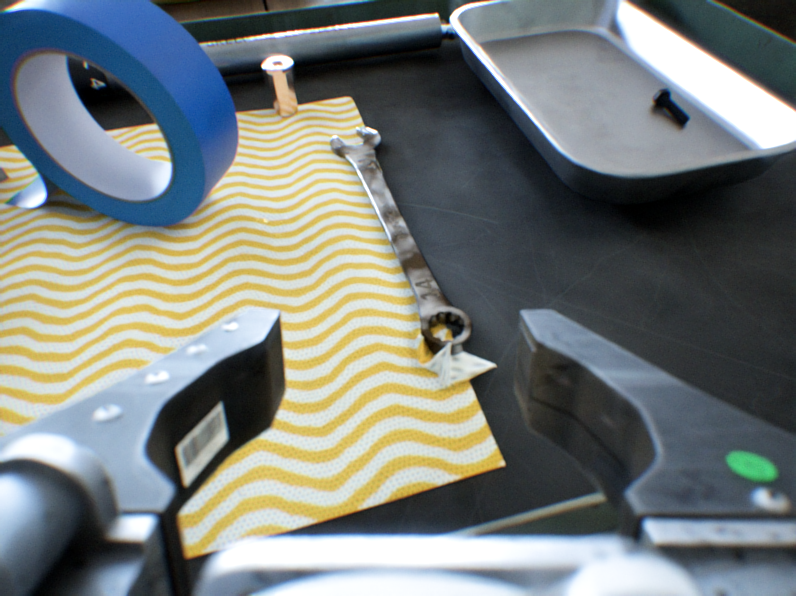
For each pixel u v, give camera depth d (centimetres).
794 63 37.2
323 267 27.1
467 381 22.1
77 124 28.8
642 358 22.8
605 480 11.3
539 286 25.9
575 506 15.9
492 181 31.9
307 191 31.5
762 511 7.4
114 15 22.3
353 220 29.6
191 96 23.8
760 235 27.9
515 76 37.6
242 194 31.5
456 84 40.4
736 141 31.1
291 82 36.2
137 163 30.4
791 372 22.2
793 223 28.5
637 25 38.9
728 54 42.4
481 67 36.4
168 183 26.7
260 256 27.8
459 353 22.9
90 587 6.5
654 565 5.0
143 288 26.4
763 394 21.5
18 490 6.3
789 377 22.0
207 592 5.3
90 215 30.5
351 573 5.2
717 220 28.9
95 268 27.5
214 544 18.0
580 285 25.9
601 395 11.1
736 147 30.7
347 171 32.8
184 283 26.6
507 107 33.9
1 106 25.8
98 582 6.6
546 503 18.7
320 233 28.9
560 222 29.1
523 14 41.7
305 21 45.2
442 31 42.7
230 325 13.3
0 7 302.0
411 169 33.0
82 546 7.1
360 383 22.3
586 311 24.7
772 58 38.8
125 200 28.5
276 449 20.3
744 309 24.5
